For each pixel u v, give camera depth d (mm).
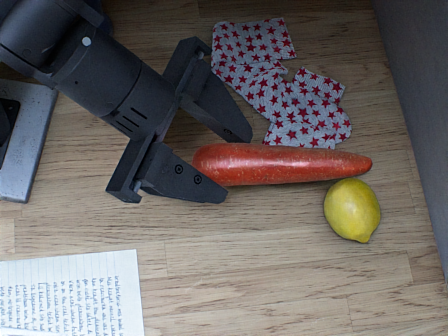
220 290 731
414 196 793
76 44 493
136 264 734
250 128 606
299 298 734
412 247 767
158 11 871
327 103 829
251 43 857
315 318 726
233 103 595
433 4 739
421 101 798
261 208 773
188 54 565
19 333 685
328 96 836
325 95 836
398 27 843
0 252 728
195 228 757
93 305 712
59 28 483
